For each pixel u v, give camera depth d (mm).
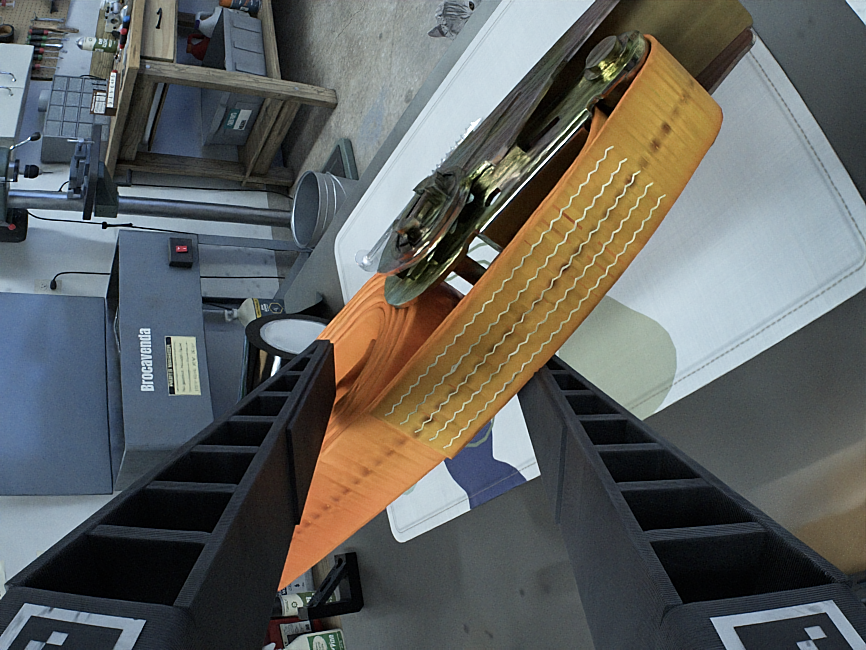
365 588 547
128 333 1987
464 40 443
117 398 2321
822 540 226
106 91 2486
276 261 3035
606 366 327
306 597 2019
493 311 146
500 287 144
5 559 1906
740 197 262
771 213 249
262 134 2855
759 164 254
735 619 64
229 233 2979
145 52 2380
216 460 109
